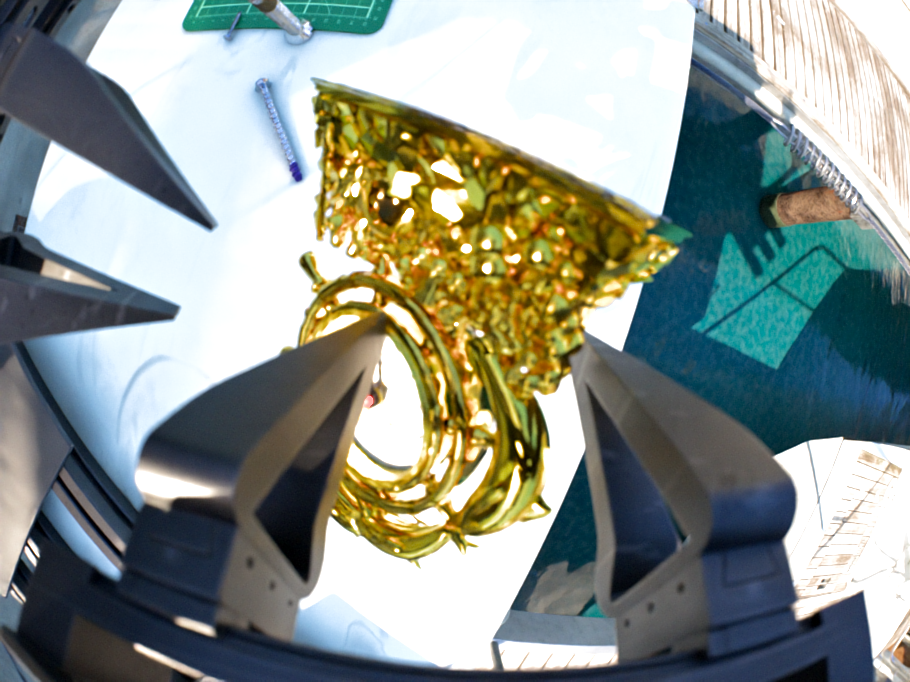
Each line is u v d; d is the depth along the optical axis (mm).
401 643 324
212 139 257
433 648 327
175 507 55
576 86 271
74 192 248
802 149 660
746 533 51
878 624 852
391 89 263
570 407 303
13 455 227
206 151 258
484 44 262
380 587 313
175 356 276
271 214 269
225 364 280
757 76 832
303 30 242
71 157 242
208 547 52
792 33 809
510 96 270
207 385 281
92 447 279
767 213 1793
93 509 245
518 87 269
